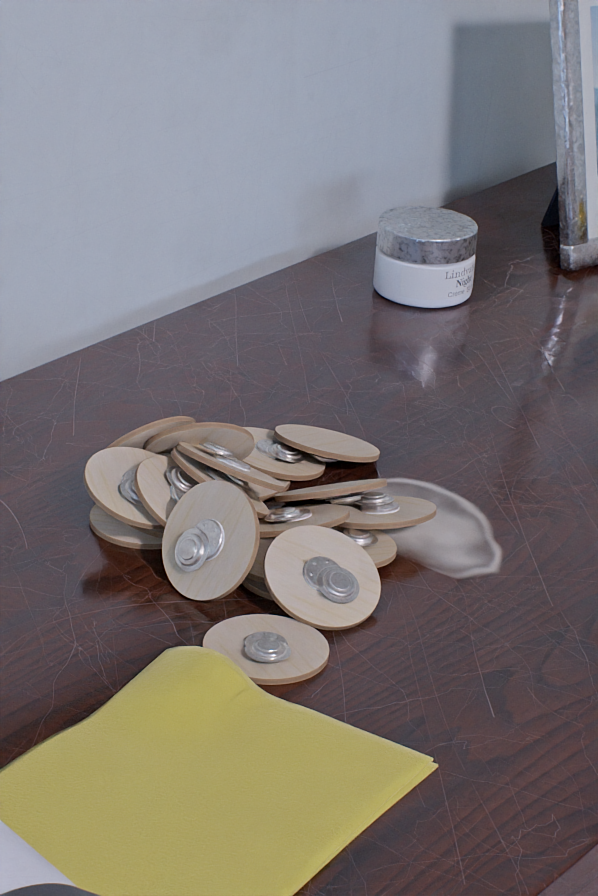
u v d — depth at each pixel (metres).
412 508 1.093
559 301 1.391
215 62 1.332
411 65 1.502
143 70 1.281
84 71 1.241
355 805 0.875
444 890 0.833
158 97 1.300
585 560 1.080
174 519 1.036
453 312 1.363
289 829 0.857
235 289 1.376
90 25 1.232
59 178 1.253
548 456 1.184
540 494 1.143
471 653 0.993
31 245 1.253
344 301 1.368
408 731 0.932
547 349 1.319
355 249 1.453
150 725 0.918
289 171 1.429
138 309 1.350
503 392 1.257
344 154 1.472
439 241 1.344
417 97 1.521
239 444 1.108
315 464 1.148
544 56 1.640
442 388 1.257
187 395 1.228
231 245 1.404
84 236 1.287
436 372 1.277
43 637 0.984
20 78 1.201
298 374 1.263
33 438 1.167
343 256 1.440
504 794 0.893
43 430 1.176
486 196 1.567
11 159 1.216
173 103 1.313
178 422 1.095
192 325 1.319
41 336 1.285
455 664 0.984
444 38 1.524
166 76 1.299
